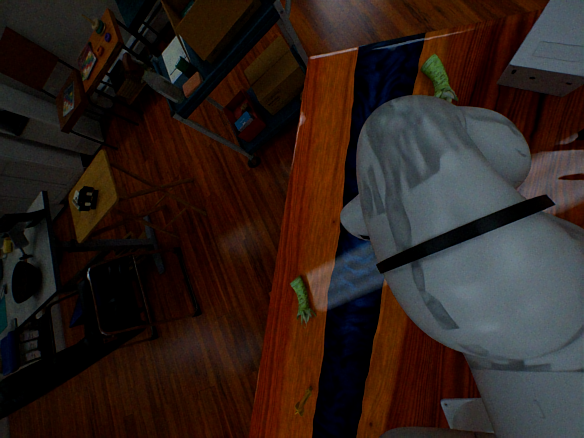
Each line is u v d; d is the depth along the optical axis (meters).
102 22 1.736
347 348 0.500
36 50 1.802
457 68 0.440
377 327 0.475
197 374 1.710
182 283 1.847
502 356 0.090
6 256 1.632
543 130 0.379
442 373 0.420
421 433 0.173
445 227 0.096
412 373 0.442
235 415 1.530
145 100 2.254
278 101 1.260
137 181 2.229
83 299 1.193
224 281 1.647
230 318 1.601
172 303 1.886
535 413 0.089
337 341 0.511
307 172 0.571
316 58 0.580
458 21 1.089
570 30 0.302
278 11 0.772
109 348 1.224
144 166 2.191
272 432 0.570
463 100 0.432
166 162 2.041
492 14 1.031
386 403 0.459
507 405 0.098
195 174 1.858
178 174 1.955
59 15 1.807
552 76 0.327
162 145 2.083
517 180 0.149
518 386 0.095
